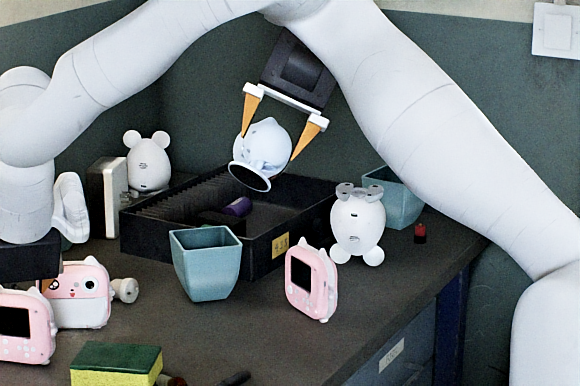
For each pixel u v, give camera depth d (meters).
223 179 2.090
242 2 1.078
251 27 2.180
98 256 1.899
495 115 2.012
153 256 1.882
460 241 1.977
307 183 2.082
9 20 1.888
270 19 1.523
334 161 2.178
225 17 1.091
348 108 2.136
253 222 2.050
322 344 1.598
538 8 1.918
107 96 1.166
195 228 1.759
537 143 1.992
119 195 1.977
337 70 1.106
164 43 1.122
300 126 2.190
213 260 1.691
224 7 1.086
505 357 2.128
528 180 1.013
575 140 1.960
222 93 2.247
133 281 1.722
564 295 0.935
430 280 1.815
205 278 1.698
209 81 2.253
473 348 2.153
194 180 2.066
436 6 2.007
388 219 2.019
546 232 1.012
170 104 2.308
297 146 1.469
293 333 1.630
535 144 1.994
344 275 1.832
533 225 1.014
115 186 1.953
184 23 1.106
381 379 1.870
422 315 1.999
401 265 1.873
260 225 2.036
